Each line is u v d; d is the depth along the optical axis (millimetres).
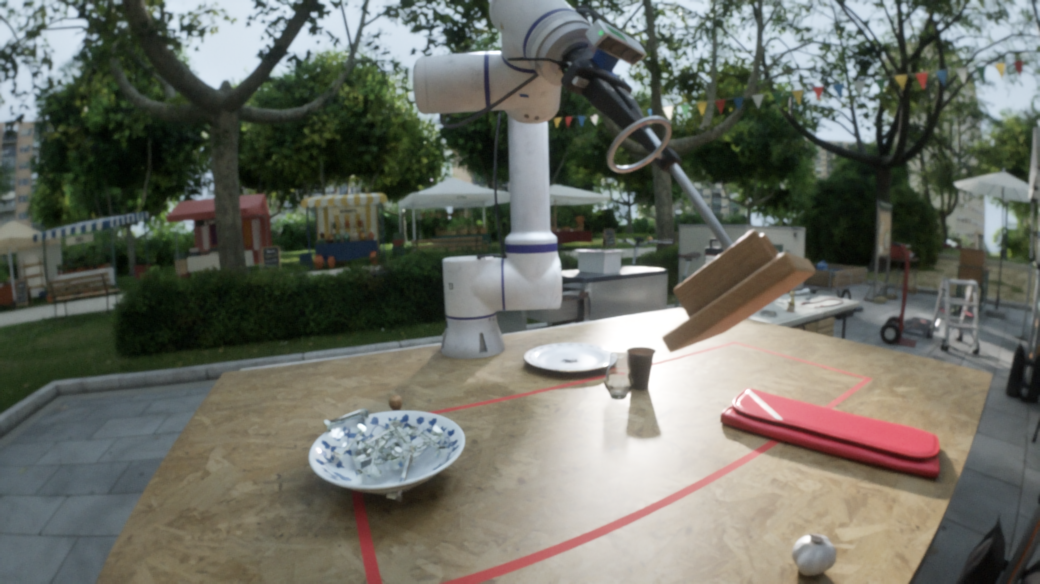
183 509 449
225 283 3849
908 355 976
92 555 995
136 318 3411
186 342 3776
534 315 2295
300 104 17069
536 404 868
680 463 605
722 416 714
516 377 1037
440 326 4785
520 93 617
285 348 3896
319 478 577
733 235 3629
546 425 768
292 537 437
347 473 564
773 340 1254
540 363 1080
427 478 526
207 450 622
